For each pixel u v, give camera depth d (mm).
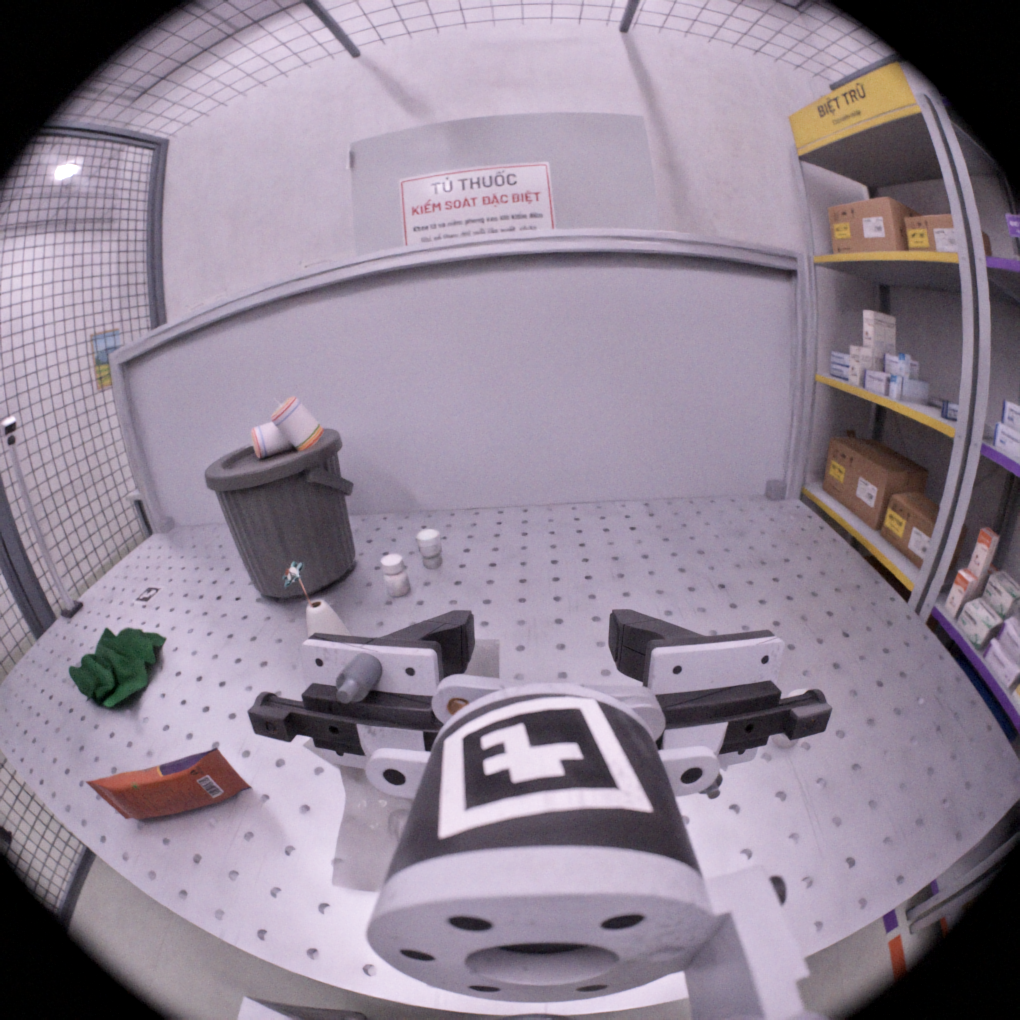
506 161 728
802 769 302
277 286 706
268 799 335
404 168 737
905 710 308
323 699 109
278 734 105
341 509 685
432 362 804
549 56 814
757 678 108
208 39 526
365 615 617
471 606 623
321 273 697
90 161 861
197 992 287
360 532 875
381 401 841
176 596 677
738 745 103
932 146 309
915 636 401
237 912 197
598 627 556
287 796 333
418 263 687
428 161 730
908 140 365
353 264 689
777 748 335
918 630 409
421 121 962
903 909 331
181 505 976
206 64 659
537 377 808
